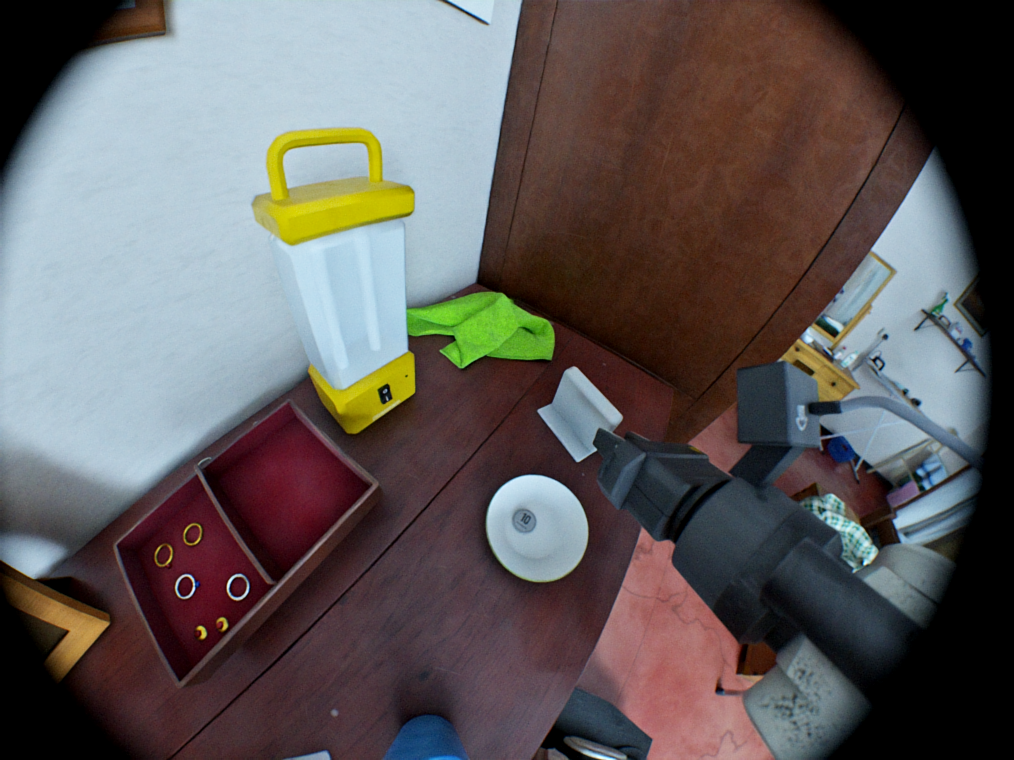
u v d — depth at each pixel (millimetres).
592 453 344
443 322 467
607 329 516
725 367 400
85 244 106
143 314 171
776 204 237
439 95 289
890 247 894
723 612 101
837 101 119
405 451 314
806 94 140
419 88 263
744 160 235
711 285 354
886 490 1380
